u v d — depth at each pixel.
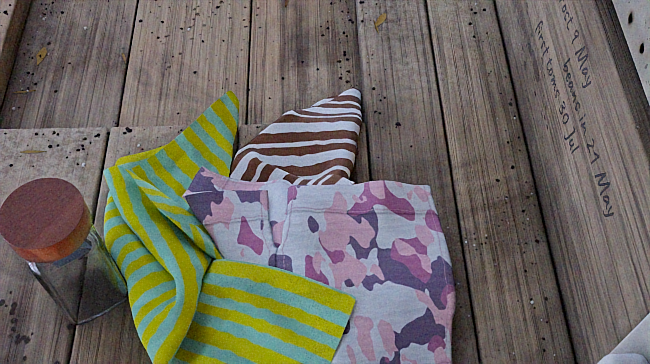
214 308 0.494
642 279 0.395
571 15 0.493
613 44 0.438
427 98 0.622
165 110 0.652
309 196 0.513
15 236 0.414
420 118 0.610
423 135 0.600
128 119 0.646
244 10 0.724
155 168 0.574
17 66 0.681
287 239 0.496
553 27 0.530
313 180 0.550
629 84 0.420
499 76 0.636
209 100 0.659
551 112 0.538
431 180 0.575
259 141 0.591
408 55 0.650
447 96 0.624
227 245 0.512
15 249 0.416
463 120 0.609
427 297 0.481
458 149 0.592
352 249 0.497
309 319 0.477
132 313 0.493
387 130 0.603
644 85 0.411
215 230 0.516
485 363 0.492
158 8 0.725
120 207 0.524
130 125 0.643
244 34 0.705
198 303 0.497
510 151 0.591
